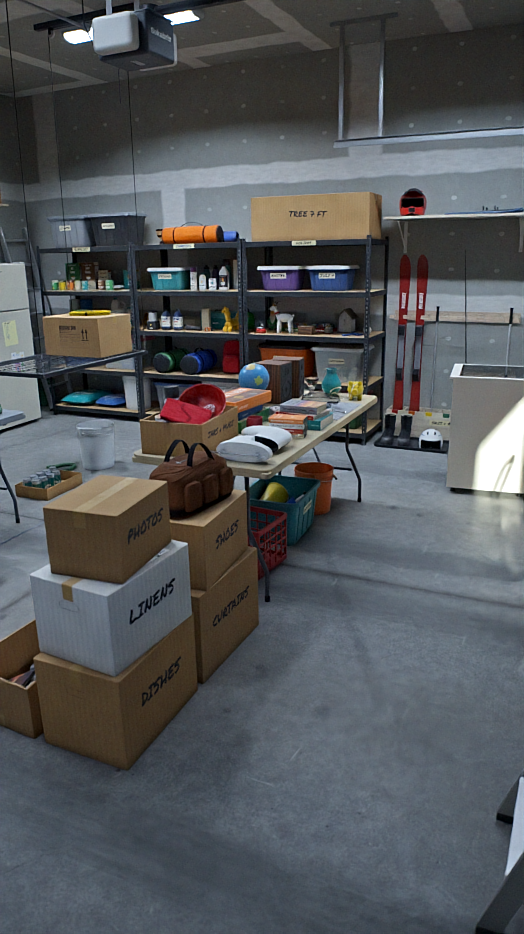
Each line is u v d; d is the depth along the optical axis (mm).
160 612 2406
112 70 6460
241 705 2636
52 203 7599
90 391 7730
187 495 2653
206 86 6474
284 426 3600
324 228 5870
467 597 3428
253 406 3830
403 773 2267
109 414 7606
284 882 1870
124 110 6907
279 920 1758
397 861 1929
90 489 2373
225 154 6589
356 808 2125
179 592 2501
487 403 4671
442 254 6008
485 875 1873
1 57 5906
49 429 6987
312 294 5991
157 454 3344
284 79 6149
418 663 2884
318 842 2001
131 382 7198
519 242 5711
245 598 3041
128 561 2221
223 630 2879
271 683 2770
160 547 2437
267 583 3392
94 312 5287
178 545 2491
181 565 2490
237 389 4025
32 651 2863
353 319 6240
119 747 2278
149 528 2342
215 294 6390
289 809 2127
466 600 3400
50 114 7287
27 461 5889
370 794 2180
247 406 3772
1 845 2000
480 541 4092
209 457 2829
